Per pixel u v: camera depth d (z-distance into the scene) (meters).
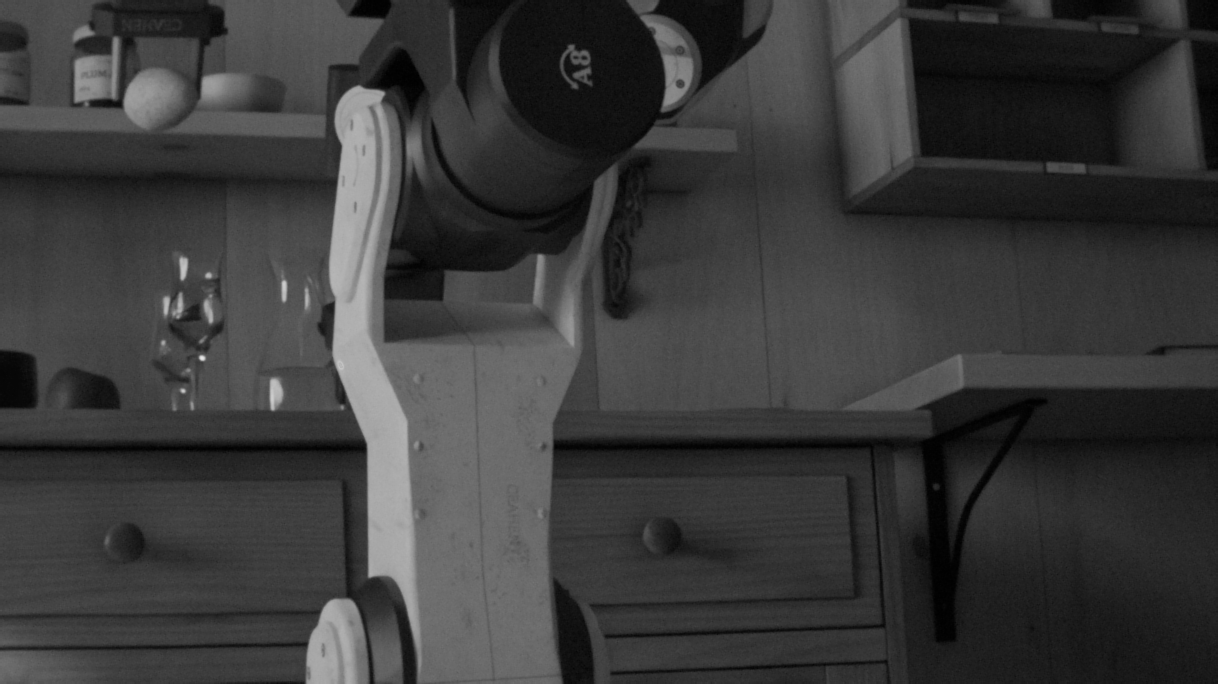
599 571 1.919
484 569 1.490
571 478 1.929
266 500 1.845
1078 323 2.671
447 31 1.364
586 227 1.509
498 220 1.426
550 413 1.518
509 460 1.504
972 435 2.552
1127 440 2.659
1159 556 2.640
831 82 2.637
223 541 1.827
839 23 2.616
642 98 1.333
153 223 2.358
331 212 2.419
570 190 1.381
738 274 2.549
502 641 1.478
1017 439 2.604
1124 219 2.699
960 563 2.558
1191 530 2.661
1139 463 2.658
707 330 2.523
